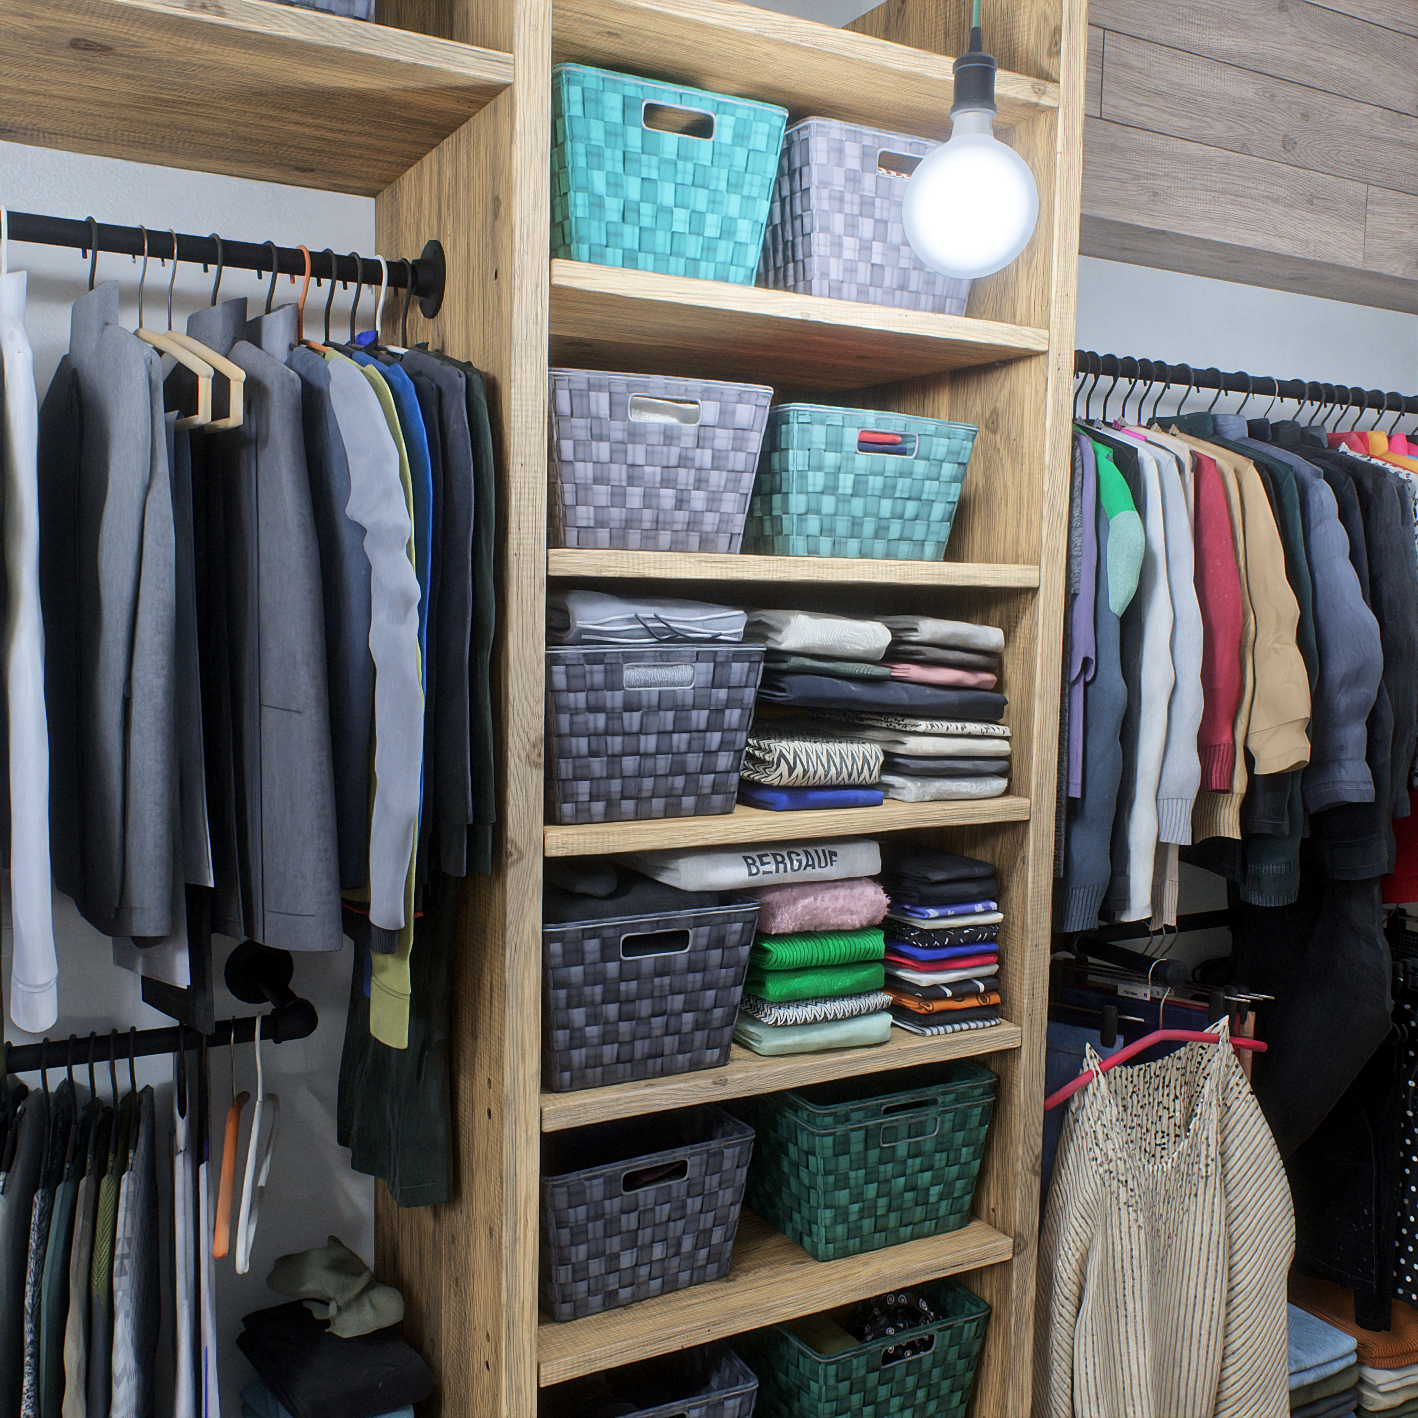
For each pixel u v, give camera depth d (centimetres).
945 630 169.4
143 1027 172.4
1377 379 272.6
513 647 140.4
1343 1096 229.0
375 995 139.3
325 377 135.8
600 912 152.0
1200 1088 205.7
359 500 129.3
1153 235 220.2
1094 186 209.5
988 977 178.5
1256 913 223.5
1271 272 243.3
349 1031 175.5
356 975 174.7
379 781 128.0
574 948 147.3
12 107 145.7
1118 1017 202.3
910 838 197.3
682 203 147.4
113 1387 129.1
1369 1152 225.6
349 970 184.2
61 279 161.3
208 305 169.1
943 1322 179.3
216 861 141.5
